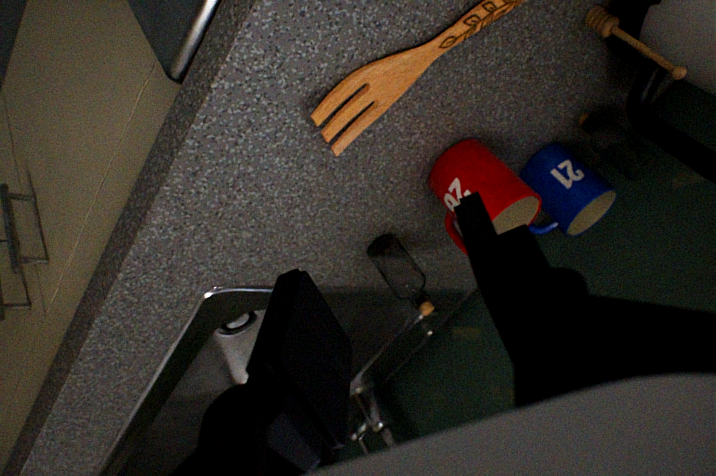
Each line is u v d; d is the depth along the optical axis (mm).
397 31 384
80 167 618
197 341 542
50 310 651
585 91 585
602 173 740
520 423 57
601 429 51
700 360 66
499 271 91
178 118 367
